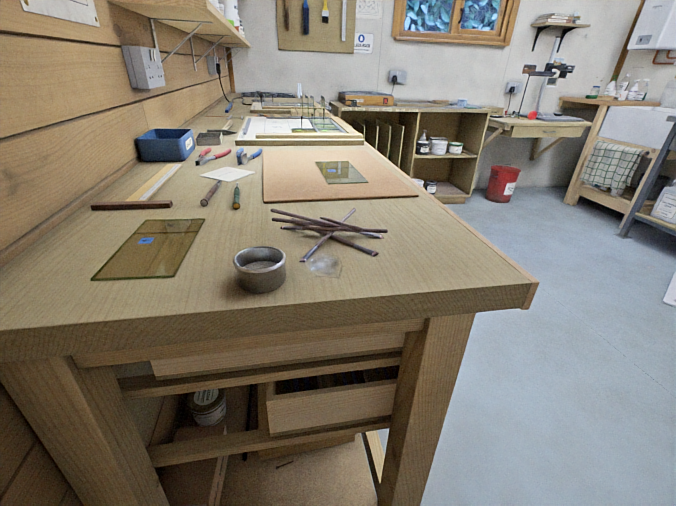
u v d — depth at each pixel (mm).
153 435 795
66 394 403
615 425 1232
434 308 394
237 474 865
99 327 322
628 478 1072
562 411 1274
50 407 408
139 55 766
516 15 2882
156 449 618
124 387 516
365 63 2853
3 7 425
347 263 427
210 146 988
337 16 2639
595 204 3344
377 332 468
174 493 735
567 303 1877
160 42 1034
